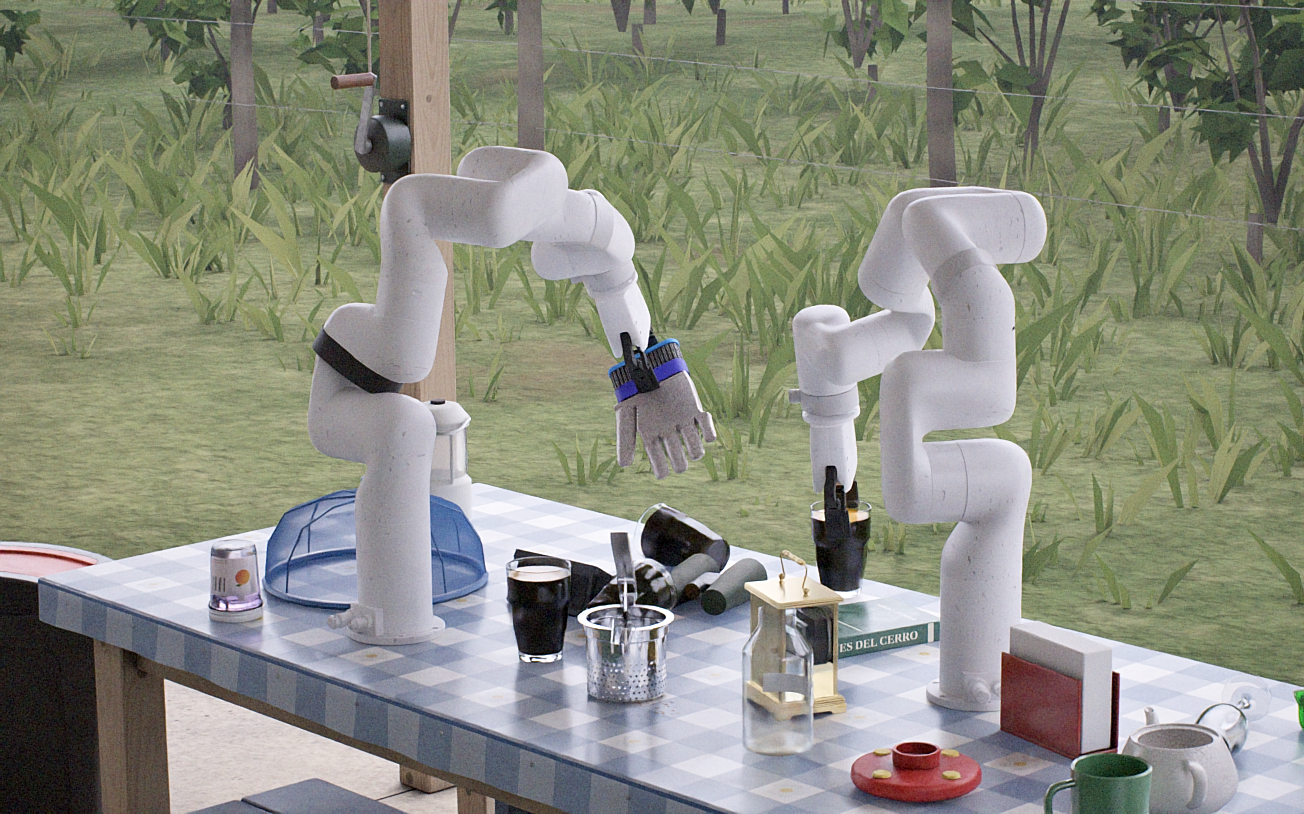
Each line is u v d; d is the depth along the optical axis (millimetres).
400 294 3817
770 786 3309
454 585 4063
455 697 3635
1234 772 3189
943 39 10749
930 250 3521
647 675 3605
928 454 3520
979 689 3528
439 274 3832
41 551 5297
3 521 7708
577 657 3795
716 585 3969
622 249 4160
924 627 3837
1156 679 3680
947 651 3585
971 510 3529
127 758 4180
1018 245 3578
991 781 3317
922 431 3514
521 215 3864
